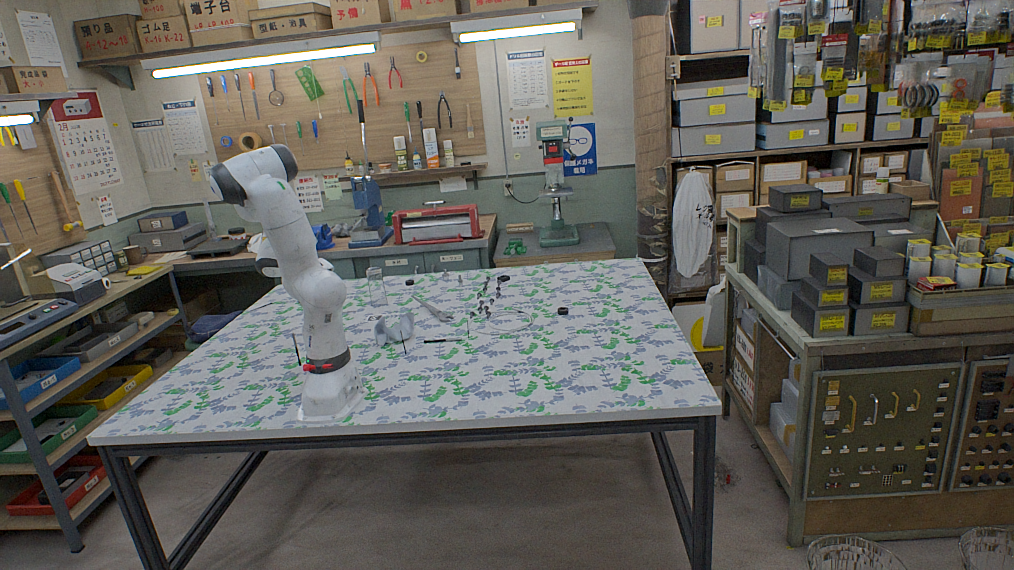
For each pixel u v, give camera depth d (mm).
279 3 3030
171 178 3373
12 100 2324
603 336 1883
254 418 1593
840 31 1707
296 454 2738
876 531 1895
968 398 1699
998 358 1674
